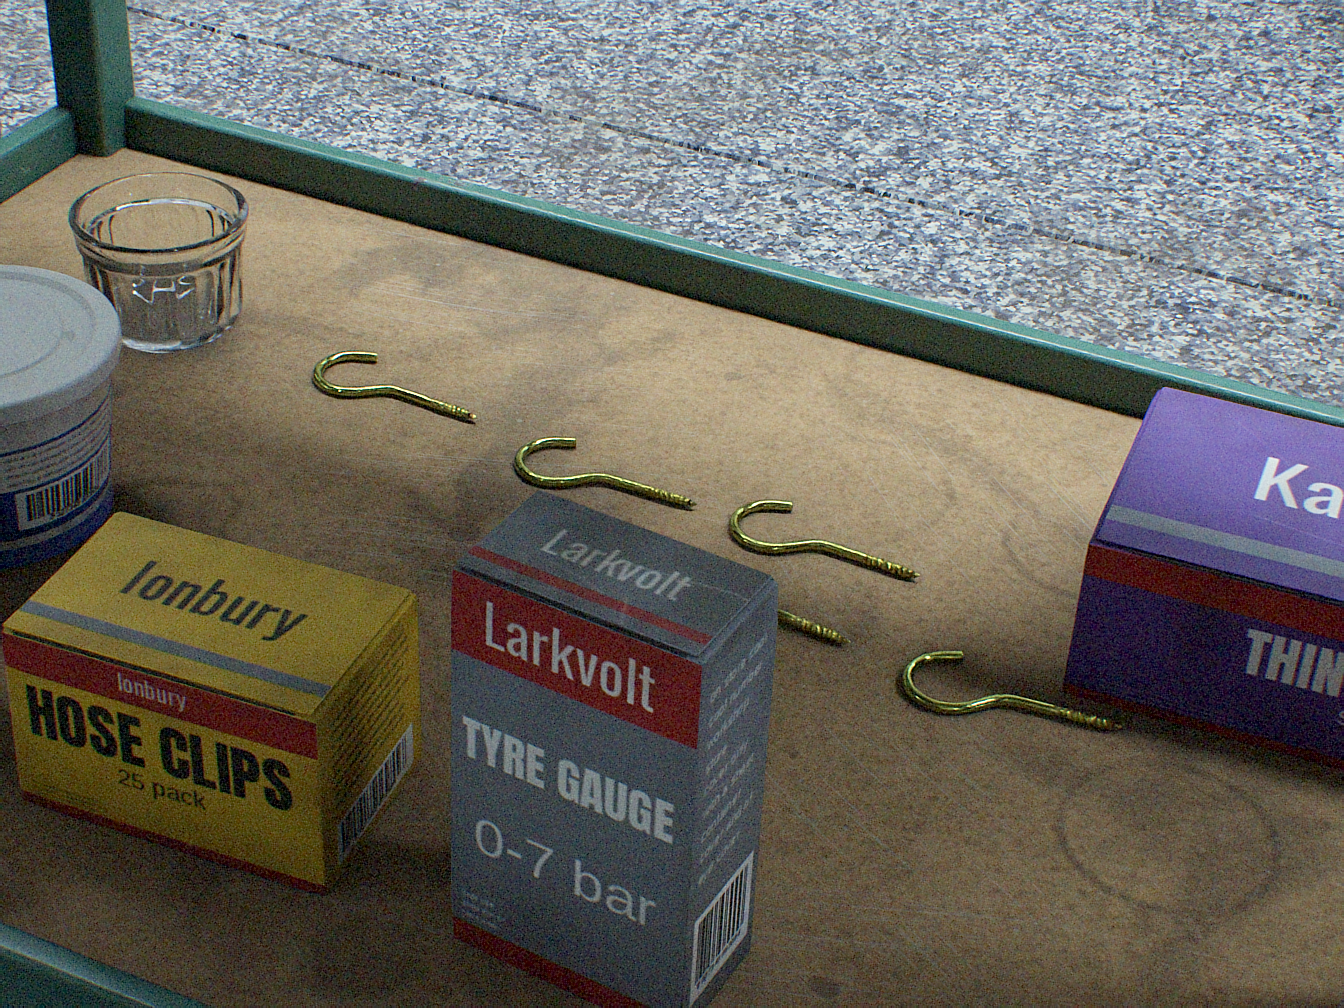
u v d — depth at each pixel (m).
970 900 0.734
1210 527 0.790
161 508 0.886
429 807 0.758
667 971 0.666
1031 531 0.898
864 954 0.713
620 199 1.528
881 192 1.554
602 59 1.704
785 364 0.990
